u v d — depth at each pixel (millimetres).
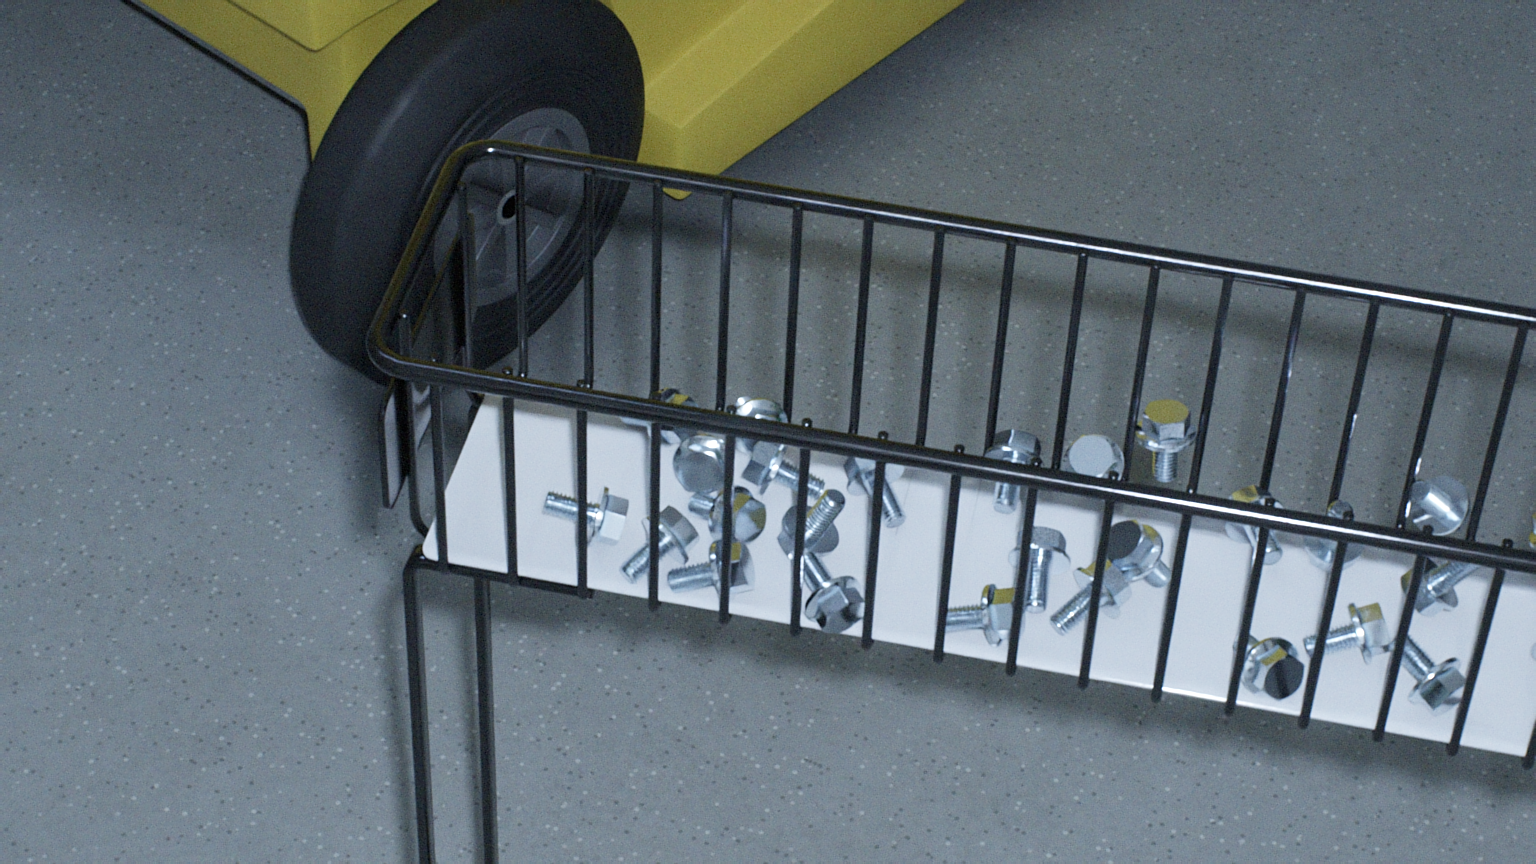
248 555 1483
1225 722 1431
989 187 1688
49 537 1487
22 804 1376
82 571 1473
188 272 1620
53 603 1458
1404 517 965
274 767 1395
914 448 864
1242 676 910
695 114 1598
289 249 1635
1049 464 1543
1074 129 1725
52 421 1541
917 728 1423
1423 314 1629
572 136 1513
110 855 1358
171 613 1456
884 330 1607
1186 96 1749
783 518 941
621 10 1566
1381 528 848
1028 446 964
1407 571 953
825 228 1661
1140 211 1679
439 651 1445
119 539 1488
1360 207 1687
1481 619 940
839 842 1376
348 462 1528
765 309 1615
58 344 1580
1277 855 1379
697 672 1442
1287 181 1700
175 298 1606
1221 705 1438
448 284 950
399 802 1383
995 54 1769
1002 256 1650
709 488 956
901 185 1687
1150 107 1741
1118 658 924
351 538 1493
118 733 1405
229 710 1417
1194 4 1808
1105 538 876
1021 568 890
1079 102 1742
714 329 1603
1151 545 929
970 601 938
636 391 1570
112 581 1469
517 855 1365
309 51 1469
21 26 1758
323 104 1484
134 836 1365
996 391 966
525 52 1458
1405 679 922
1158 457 964
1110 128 1727
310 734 1408
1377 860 1378
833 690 1437
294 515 1502
